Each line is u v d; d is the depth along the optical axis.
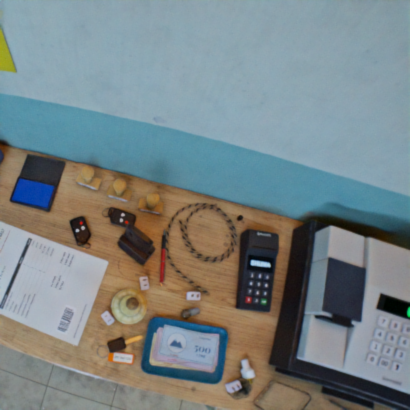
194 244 0.769
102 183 0.830
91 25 0.416
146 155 0.721
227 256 0.749
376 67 0.330
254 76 0.414
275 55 0.369
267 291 0.689
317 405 0.625
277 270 0.739
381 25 0.286
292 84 0.402
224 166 0.663
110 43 0.440
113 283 0.741
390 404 0.552
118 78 0.508
